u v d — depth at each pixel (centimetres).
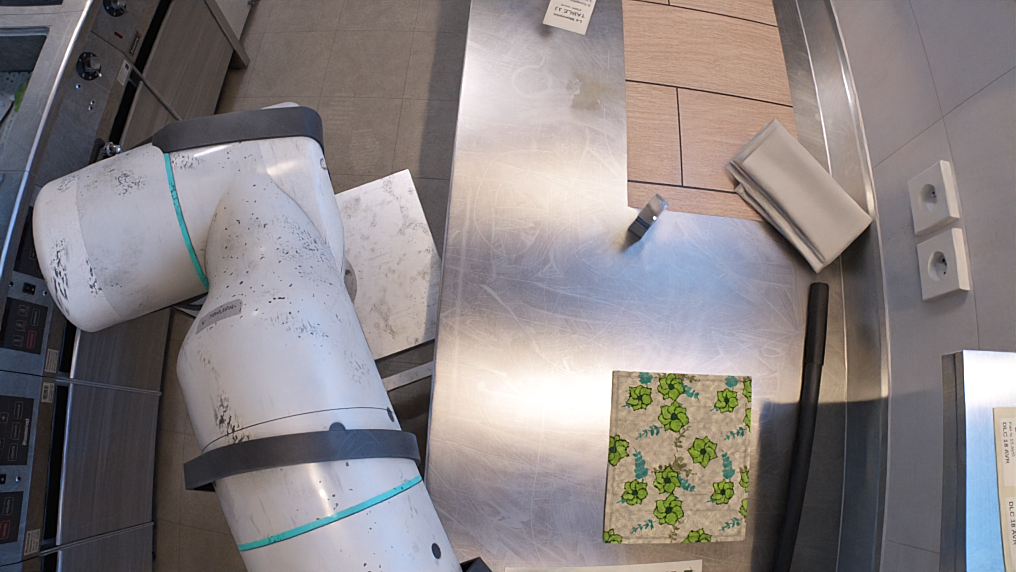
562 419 84.1
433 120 192.4
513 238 89.8
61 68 95.6
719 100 96.8
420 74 196.3
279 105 32.3
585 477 82.3
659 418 84.1
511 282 88.3
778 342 87.6
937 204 65.1
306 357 25.5
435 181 187.4
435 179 187.6
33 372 97.0
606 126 94.7
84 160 109.1
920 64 68.8
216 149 29.1
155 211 27.4
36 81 94.6
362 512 24.1
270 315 25.4
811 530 81.1
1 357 90.1
